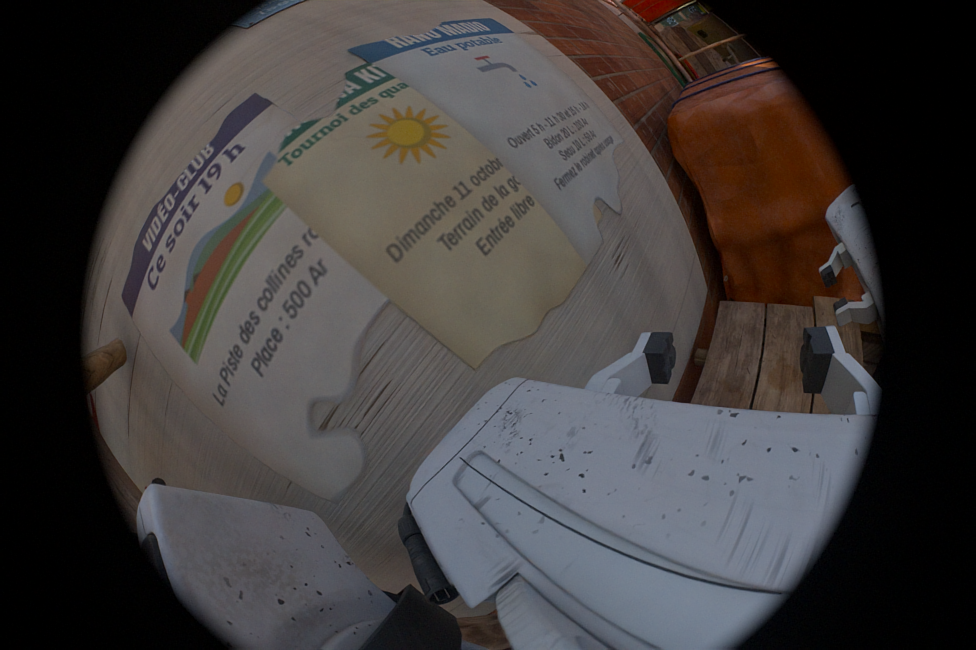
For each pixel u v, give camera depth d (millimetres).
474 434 88
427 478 77
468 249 230
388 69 154
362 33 117
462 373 245
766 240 276
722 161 266
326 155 158
